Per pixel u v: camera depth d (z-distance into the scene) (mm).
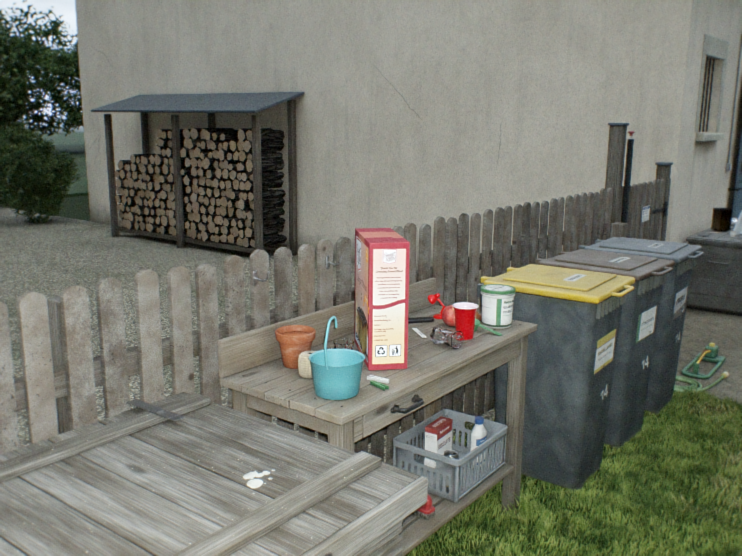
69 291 1955
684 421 3999
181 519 1452
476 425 2942
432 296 2989
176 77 9750
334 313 2666
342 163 8255
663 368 4039
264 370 2353
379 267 2292
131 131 10526
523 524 2996
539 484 3291
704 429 3890
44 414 1945
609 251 4029
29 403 1909
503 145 7018
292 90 8541
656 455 3607
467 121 7213
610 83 6318
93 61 10818
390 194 7917
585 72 6434
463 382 2561
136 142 10496
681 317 4177
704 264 6324
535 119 6781
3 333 1831
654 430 3849
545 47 6619
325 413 2023
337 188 8356
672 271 3887
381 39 7679
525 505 3063
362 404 2080
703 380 4676
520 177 6962
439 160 7476
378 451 3206
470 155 7251
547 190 6817
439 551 2790
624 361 3542
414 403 2318
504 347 2779
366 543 1473
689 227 6661
